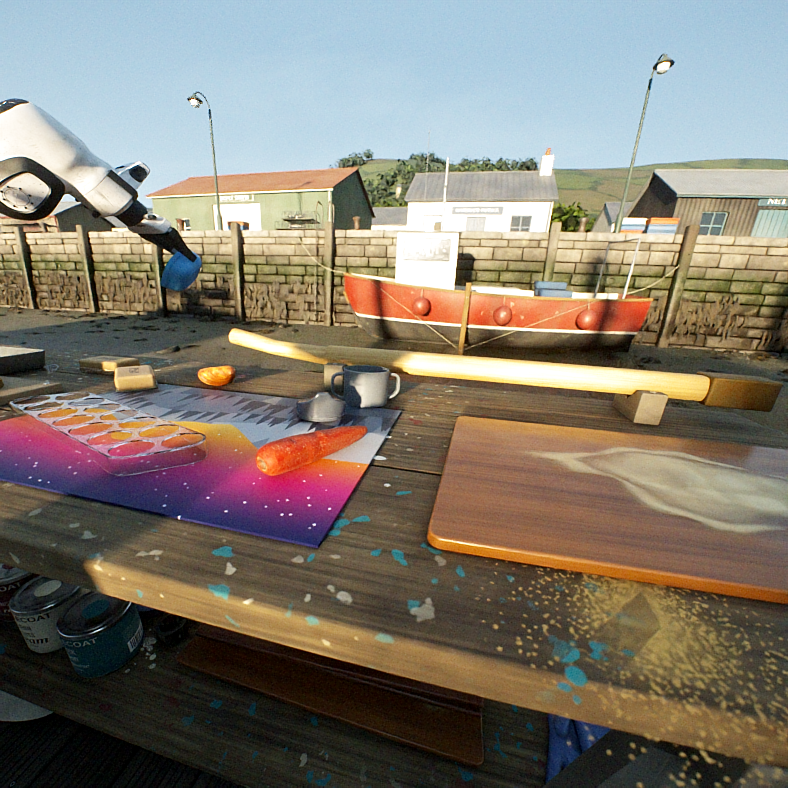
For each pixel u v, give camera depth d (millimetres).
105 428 466
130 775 650
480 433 478
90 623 583
